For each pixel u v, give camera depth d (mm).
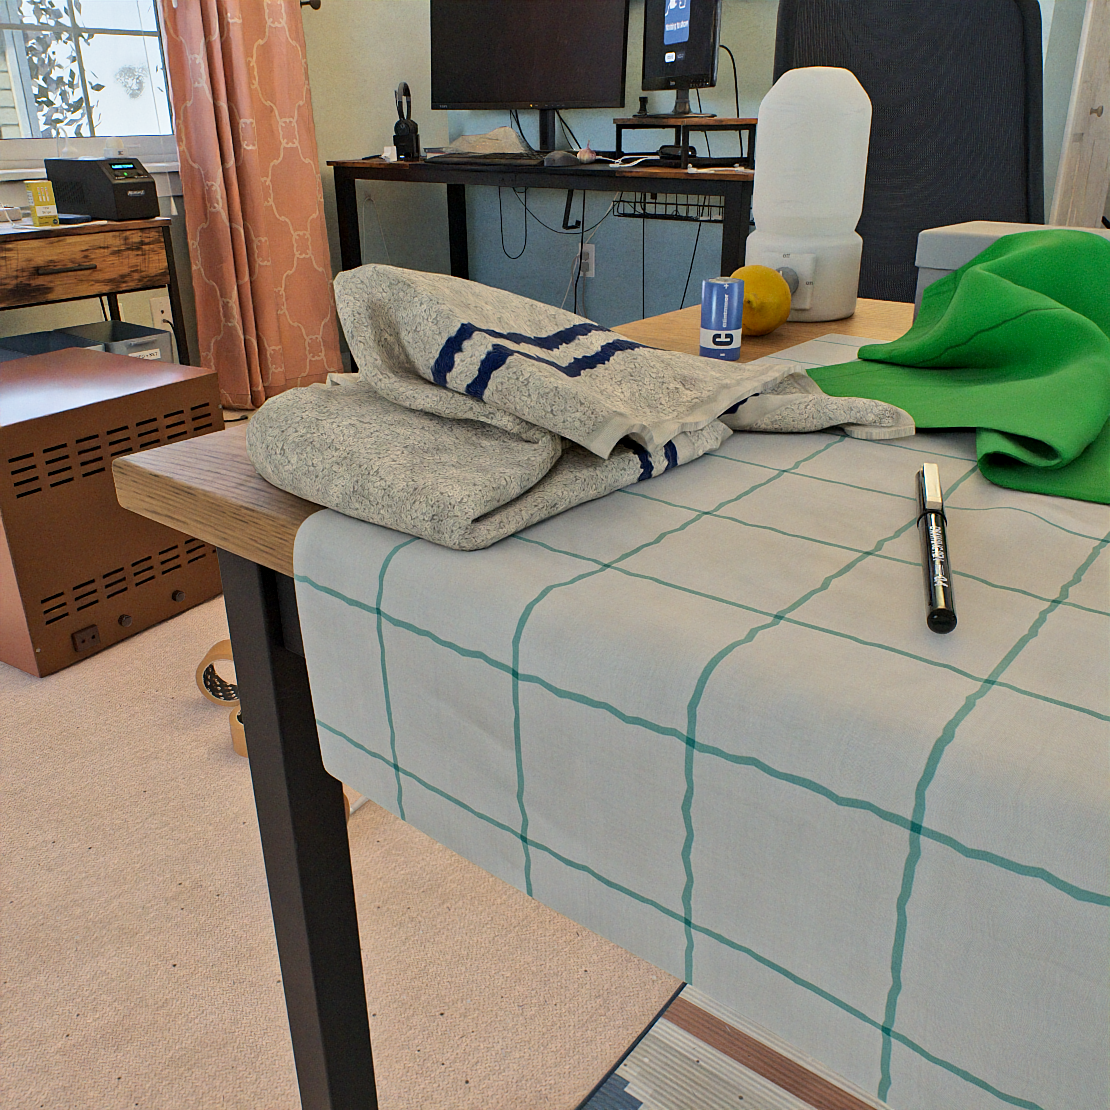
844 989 281
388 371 406
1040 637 306
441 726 362
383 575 364
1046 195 2892
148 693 1730
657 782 302
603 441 381
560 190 3679
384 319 417
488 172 3029
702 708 286
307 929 567
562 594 330
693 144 3294
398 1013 1111
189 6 2878
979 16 1371
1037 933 238
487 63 3405
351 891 587
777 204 742
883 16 1344
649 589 339
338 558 378
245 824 1409
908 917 260
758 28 3044
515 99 3372
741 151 2928
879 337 712
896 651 299
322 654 401
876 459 463
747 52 3088
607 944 1200
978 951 249
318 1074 618
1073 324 539
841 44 1321
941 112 1399
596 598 328
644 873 319
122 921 1241
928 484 391
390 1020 1102
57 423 1695
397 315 413
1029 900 237
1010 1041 249
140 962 1181
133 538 1867
